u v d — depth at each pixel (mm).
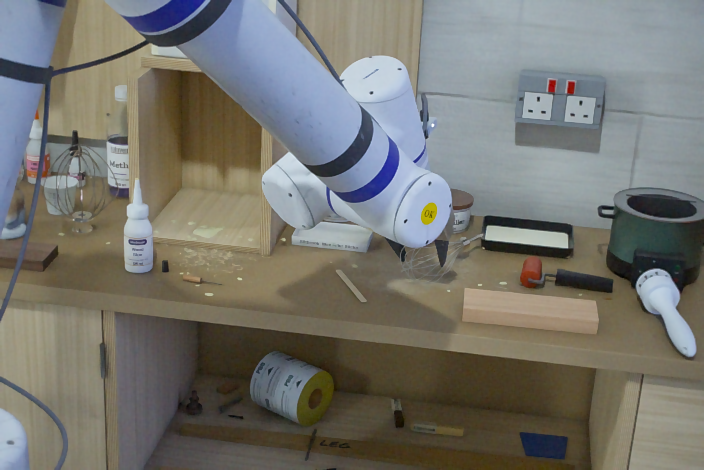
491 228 2113
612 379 1941
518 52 2061
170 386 2196
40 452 1950
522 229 2116
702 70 2023
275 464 2109
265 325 1780
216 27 1196
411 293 1857
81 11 2140
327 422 2248
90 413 1906
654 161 2095
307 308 1789
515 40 2054
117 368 1871
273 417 2255
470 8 2046
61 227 2033
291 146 1362
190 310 1791
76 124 2224
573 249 2009
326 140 1353
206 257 1946
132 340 1933
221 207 2124
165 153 2082
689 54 2017
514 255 2018
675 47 2016
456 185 2170
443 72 2095
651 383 1731
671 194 1998
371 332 1756
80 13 2142
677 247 1895
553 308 1777
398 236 1485
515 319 1761
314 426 2232
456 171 2160
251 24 1222
